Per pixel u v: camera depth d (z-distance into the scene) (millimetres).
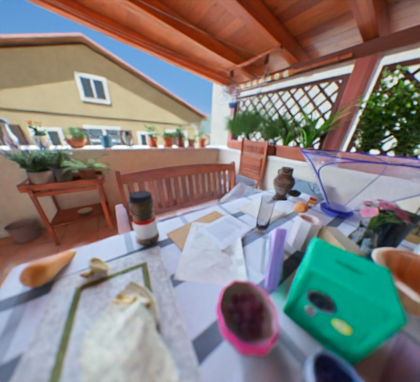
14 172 1386
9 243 1442
